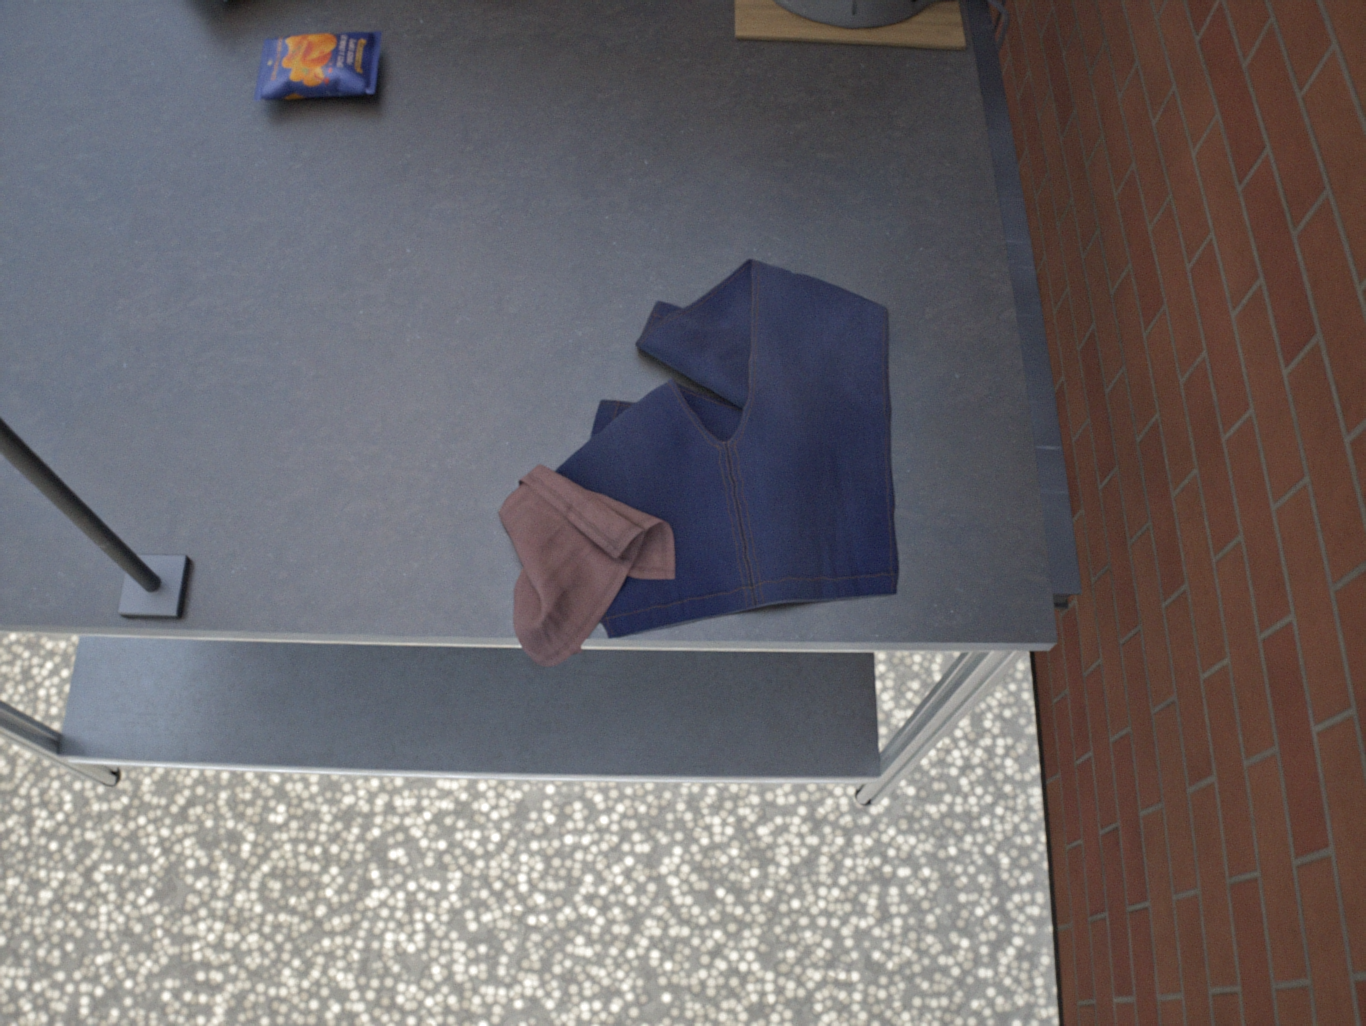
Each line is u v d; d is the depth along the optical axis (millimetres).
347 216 1232
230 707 1671
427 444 1127
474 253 1217
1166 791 1413
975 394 1171
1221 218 1285
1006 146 1308
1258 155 1193
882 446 1139
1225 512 1280
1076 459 1777
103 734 1646
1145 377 1511
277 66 1264
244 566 1070
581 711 1692
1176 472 1413
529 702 1694
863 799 1827
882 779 1684
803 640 1063
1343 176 1029
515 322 1185
